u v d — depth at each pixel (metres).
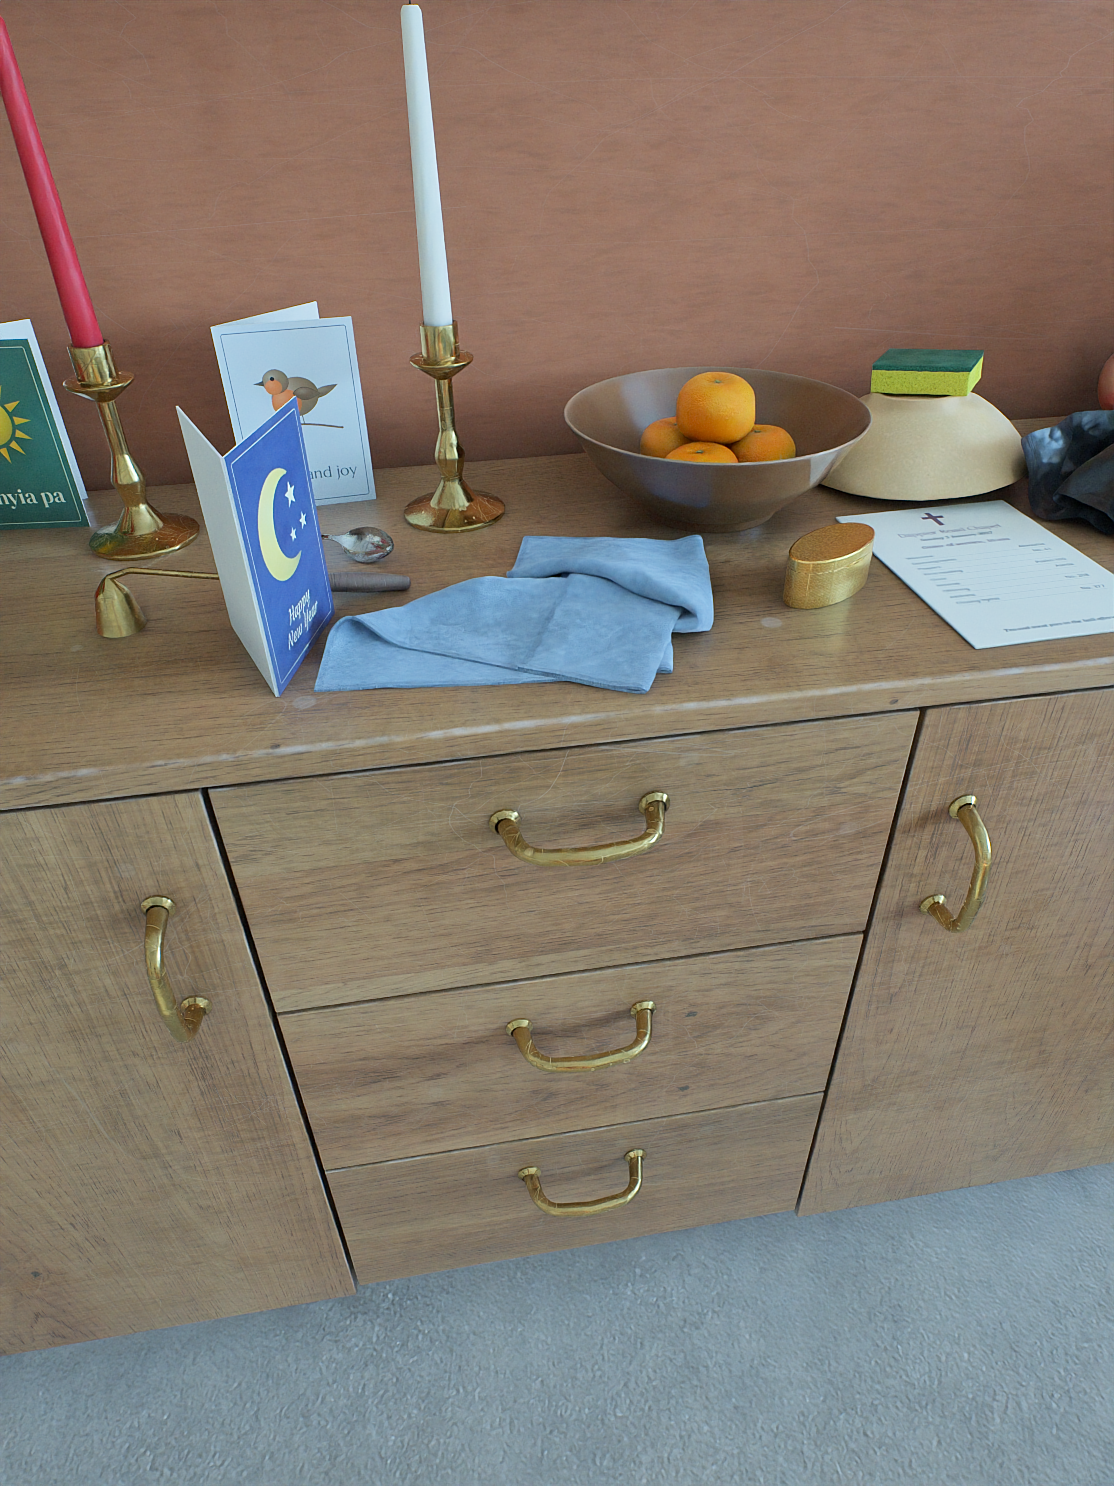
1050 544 0.721
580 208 0.803
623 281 0.842
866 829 0.653
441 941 0.652
